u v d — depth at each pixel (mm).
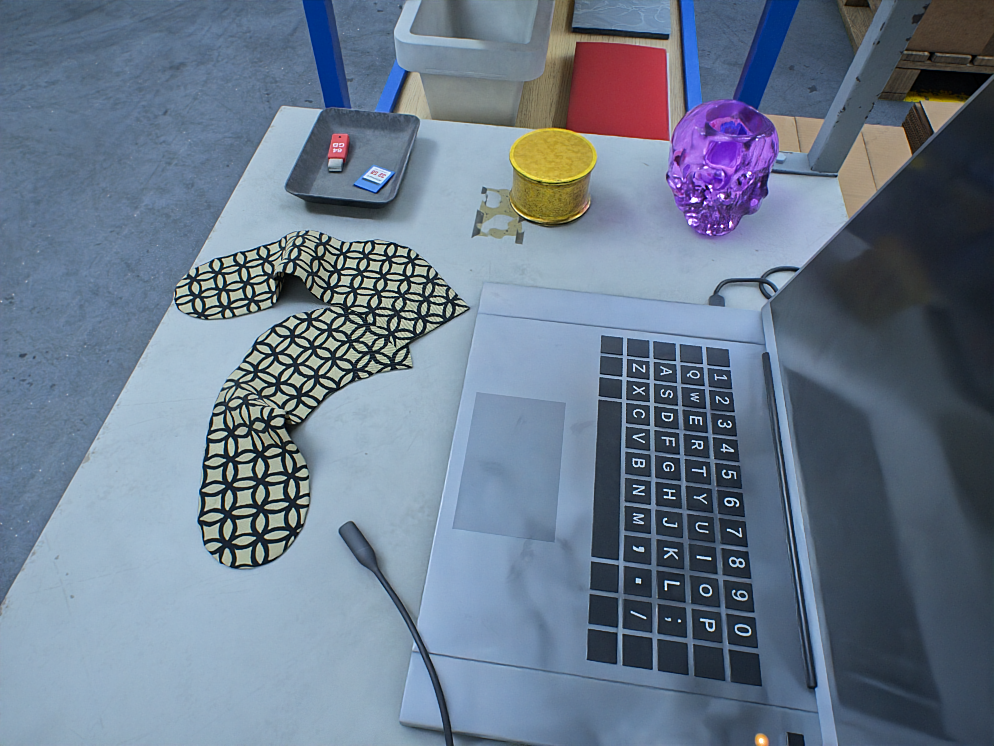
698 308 500
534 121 999
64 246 1605
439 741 342
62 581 389
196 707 351
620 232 568
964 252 324
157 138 1859
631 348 476
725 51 2161
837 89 2036
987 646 261
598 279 535
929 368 325
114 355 1415
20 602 382
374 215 577
